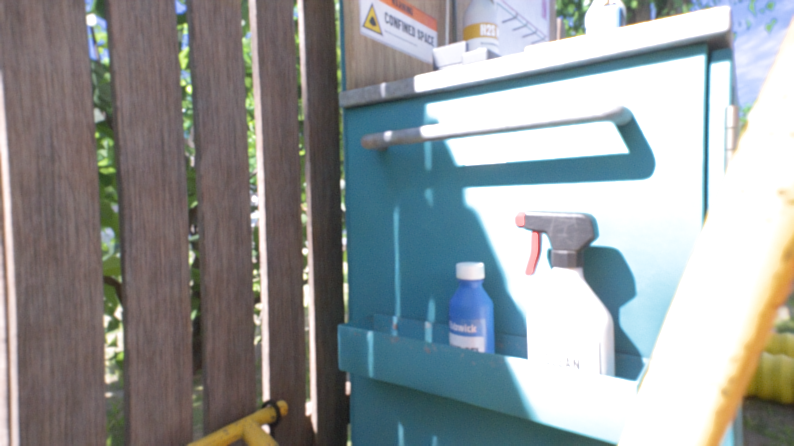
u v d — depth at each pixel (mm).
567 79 607
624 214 575
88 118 623
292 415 898
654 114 554
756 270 167
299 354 910
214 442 721
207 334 755
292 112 894
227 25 784
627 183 572
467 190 694
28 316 575
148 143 678
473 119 684
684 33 522
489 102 669
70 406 610
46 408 591
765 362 1519
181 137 717
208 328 755
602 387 511
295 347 902
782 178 162
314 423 954
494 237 673
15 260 565
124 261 656
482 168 679
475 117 682
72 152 609
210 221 756
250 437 752
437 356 629
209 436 725
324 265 962
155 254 686
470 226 694
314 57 940
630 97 567
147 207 677
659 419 187
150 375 683
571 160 608
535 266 592
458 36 1114
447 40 1039
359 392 835
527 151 640
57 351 598
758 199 166
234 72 793
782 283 168
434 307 737
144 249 674
